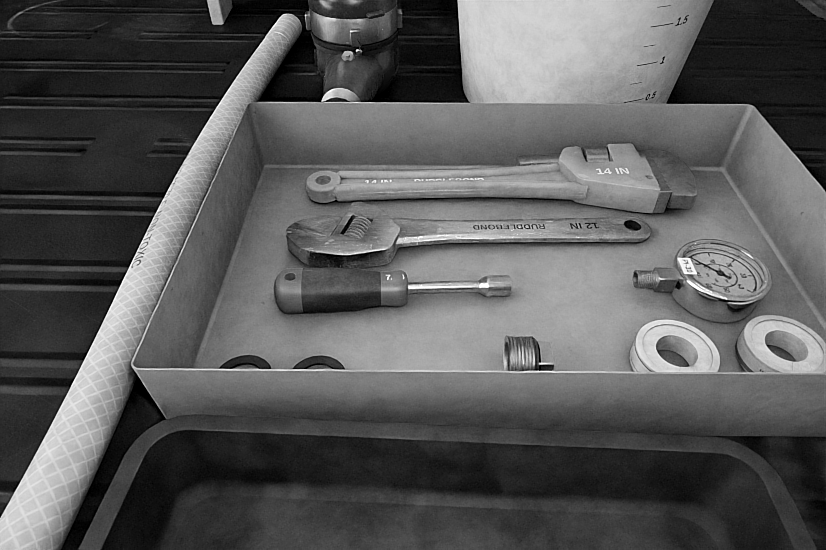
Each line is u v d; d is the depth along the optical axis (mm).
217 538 312
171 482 321
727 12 874
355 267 463
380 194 523
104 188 552
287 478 331
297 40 799
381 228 476
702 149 558
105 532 271
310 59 756
